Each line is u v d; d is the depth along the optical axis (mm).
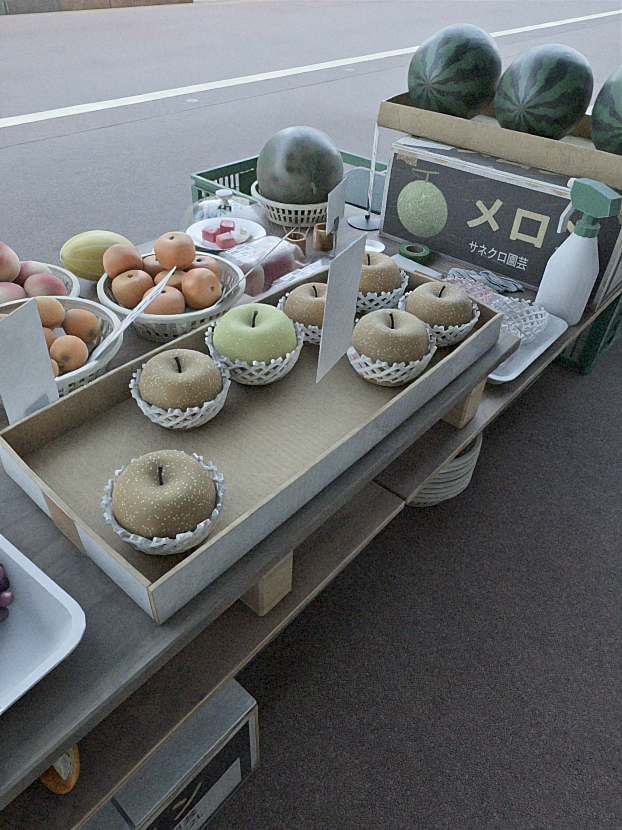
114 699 398
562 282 951
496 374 880
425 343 631
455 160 1070
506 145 1061
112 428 584
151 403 557
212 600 453
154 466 464
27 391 585
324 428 597
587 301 1038
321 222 1284
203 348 675
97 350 734
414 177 1140
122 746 473
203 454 562
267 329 607
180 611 444
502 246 1089
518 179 1014
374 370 627
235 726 649
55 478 530
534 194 1007
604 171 974
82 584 459
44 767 371
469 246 1133
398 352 615
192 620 439
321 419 608
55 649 407
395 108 1179
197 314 786
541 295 994
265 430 592
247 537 472
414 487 702
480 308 739
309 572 605
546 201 1000
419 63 1128
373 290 731
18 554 445
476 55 1091
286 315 642
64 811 438
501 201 1049
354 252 508
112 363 793
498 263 1111
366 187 1478
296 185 1197
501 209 1056
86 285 1045
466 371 698
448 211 1125
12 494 526
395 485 703
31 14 6018
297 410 618
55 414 556
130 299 825
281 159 1186
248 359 606
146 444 568
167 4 7116
